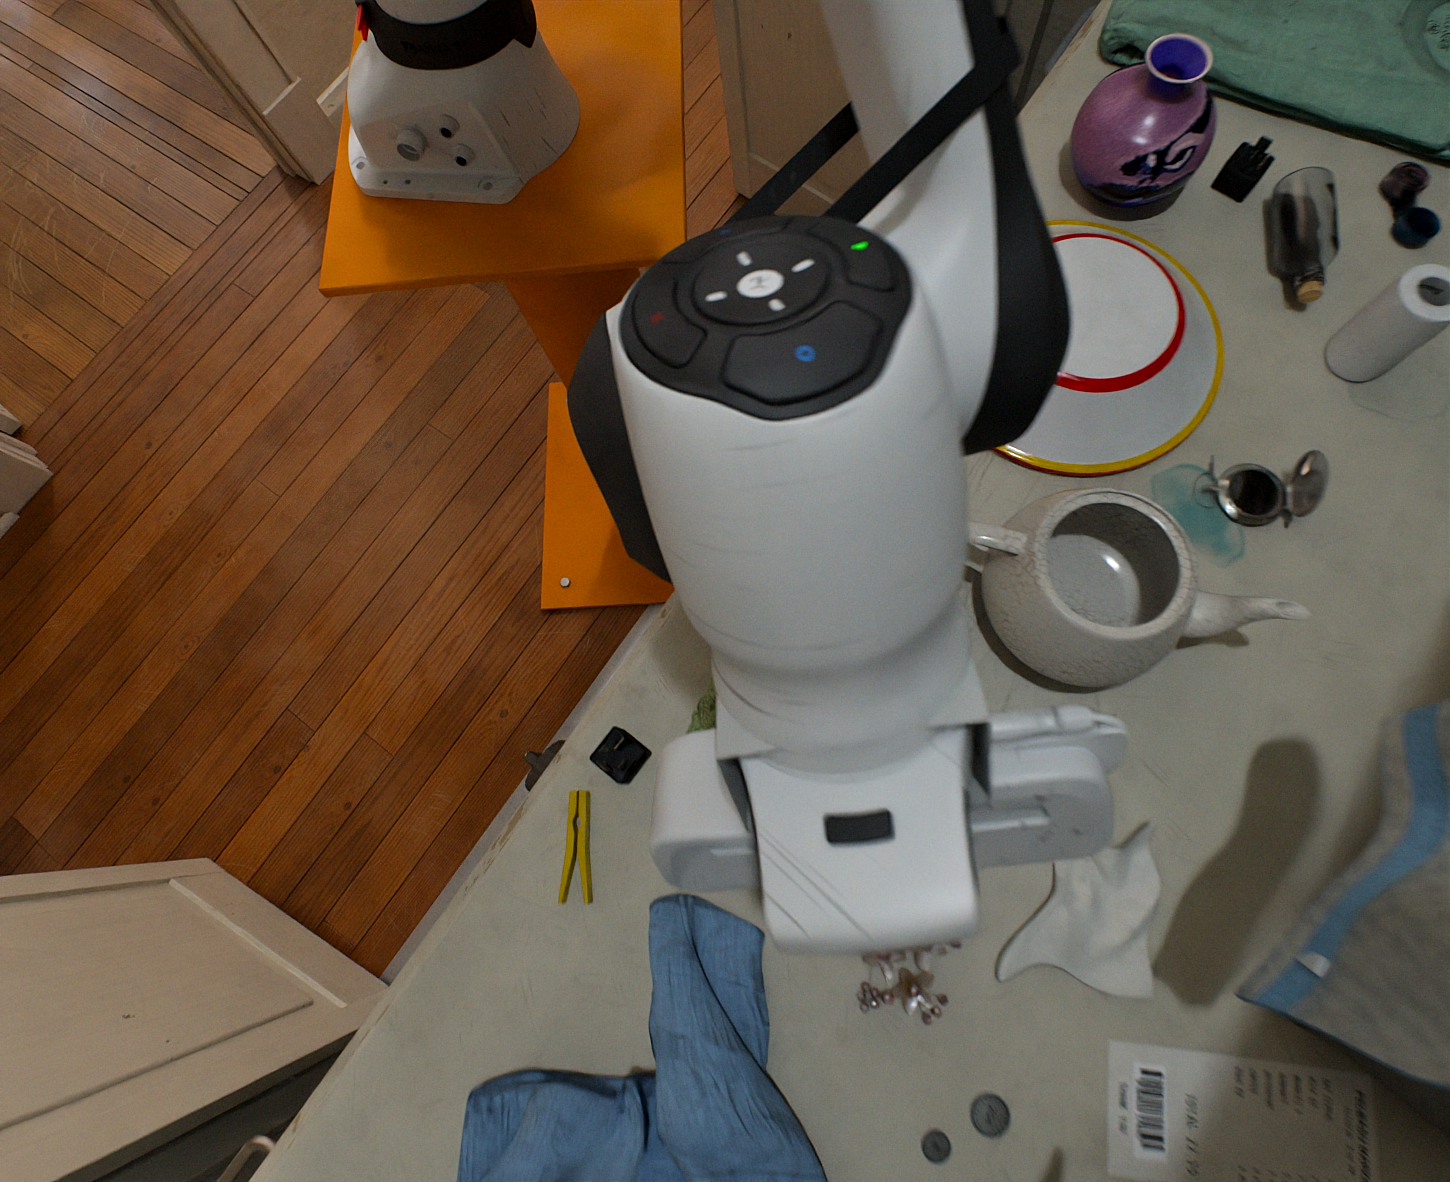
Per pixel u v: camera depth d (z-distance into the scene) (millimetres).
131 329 1781
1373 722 490
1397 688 494
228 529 1617
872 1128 453
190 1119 846
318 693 1503
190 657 1548
